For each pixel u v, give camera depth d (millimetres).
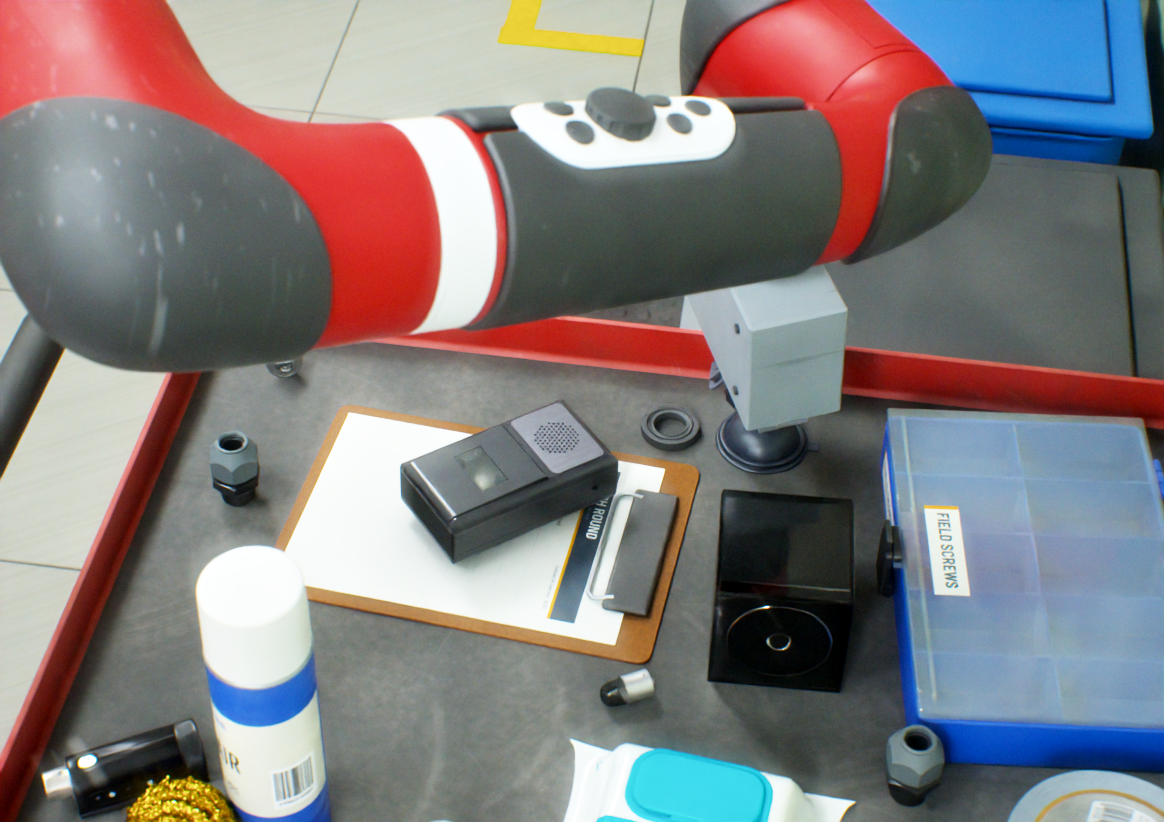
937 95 980
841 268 1715
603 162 857
